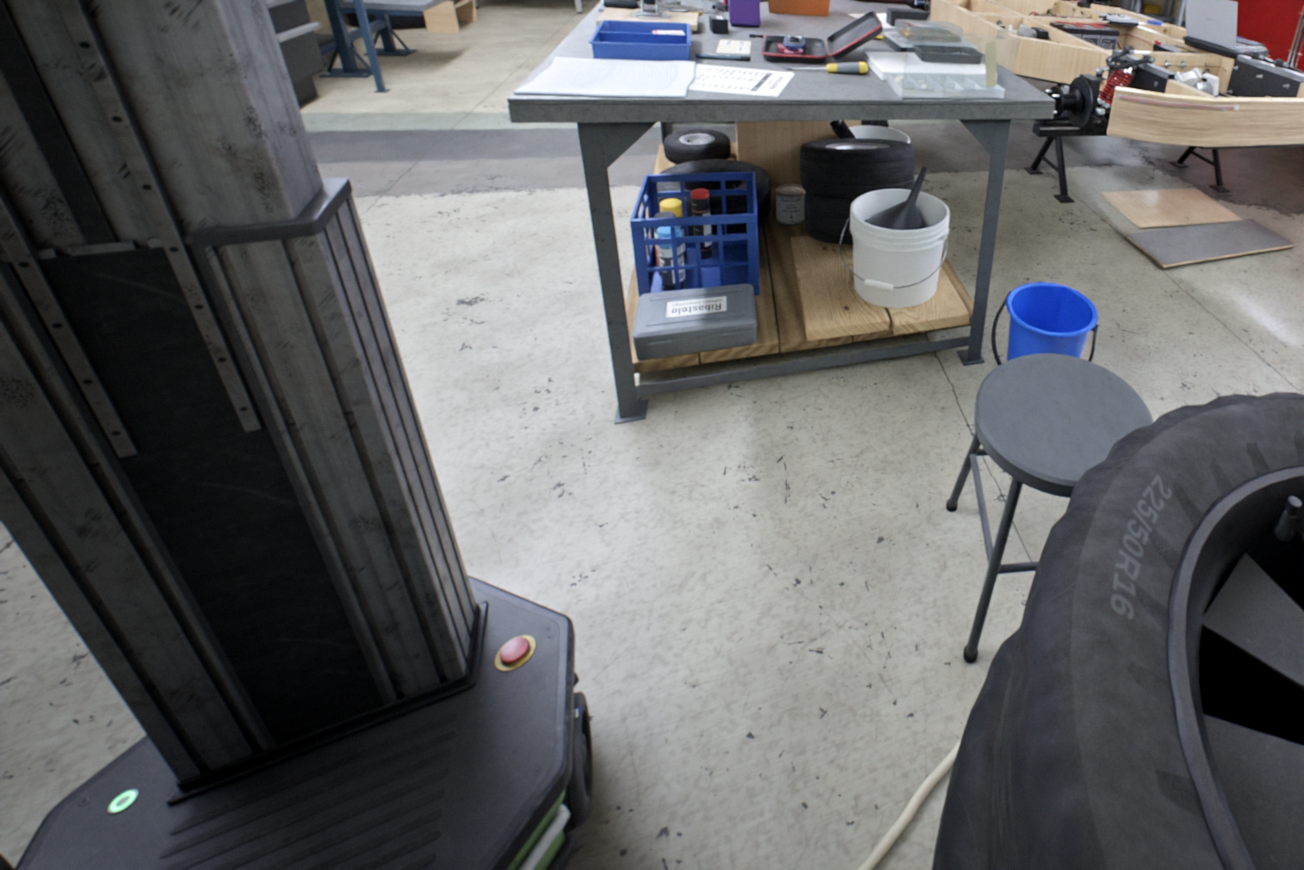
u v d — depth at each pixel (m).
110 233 0.540
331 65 3.755
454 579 0.871
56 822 0.711
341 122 3.143
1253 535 0.535
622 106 1.303
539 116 1.255
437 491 0.847
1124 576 0.441
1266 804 0.383
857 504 1.491
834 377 1.876
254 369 0.623
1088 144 4.181
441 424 1.563
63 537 0.601
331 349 0.648
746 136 2.582
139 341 0.574
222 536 0.664
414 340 1.818
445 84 3.823
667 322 1.670
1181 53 3.319
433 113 3.385
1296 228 3.294
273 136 0.579
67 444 0.577
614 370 1.577
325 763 0.782
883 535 1.425
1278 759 0.406
